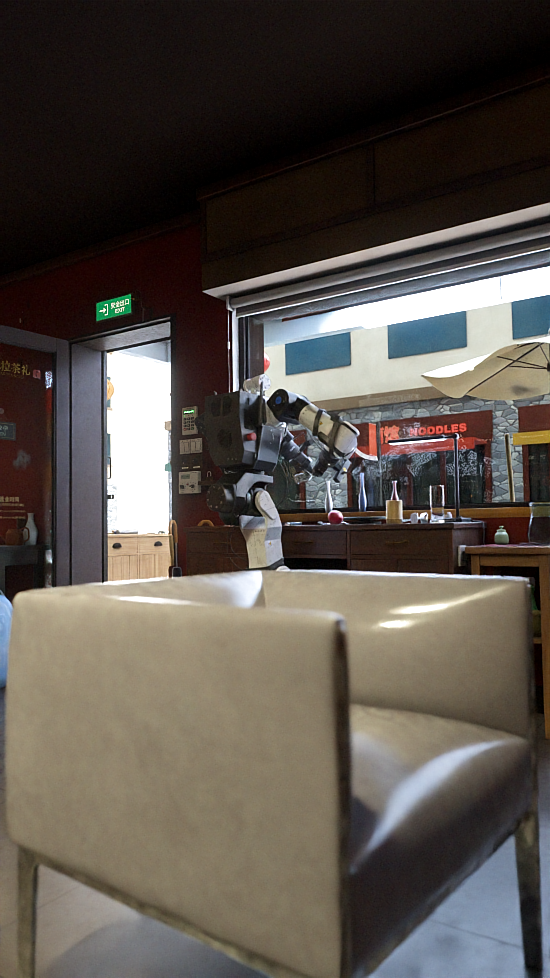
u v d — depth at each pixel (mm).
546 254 3353
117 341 4919
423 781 1048
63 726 1116
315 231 3574
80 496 4961
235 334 4121
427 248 3410
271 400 2829
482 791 1133
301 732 840
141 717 1005
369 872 856
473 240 3319
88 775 1073
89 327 4773
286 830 846
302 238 3616
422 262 3411
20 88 3053
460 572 2947
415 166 3285
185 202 4140
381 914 865
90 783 1069
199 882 928
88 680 1083
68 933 1452
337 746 818
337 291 3711
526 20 2690
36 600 1192
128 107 3203
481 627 1334
